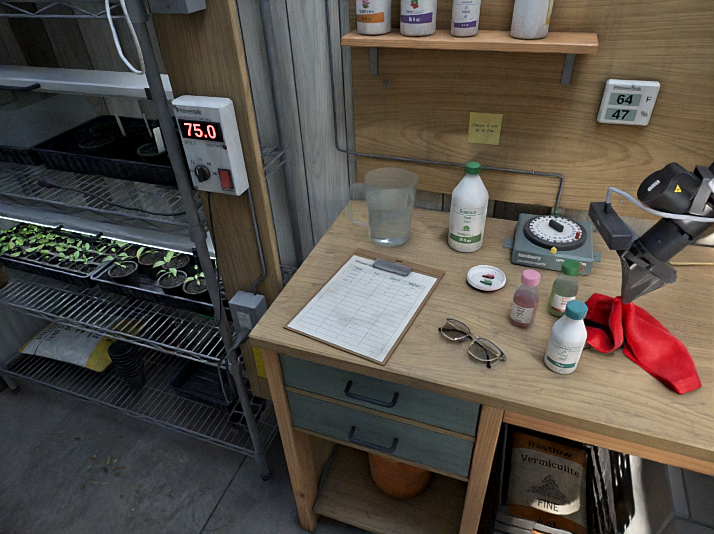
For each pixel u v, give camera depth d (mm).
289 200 1471
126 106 1539
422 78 1151
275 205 1561
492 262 1130
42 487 1668
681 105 1000
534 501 1355
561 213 1243
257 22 1231
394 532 1380
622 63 994
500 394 825
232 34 792
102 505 1607
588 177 1150
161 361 2123
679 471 1084
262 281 1117
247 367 1346
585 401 805
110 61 1460
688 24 921
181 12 749
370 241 1226
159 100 887
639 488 1234
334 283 1086
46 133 1464
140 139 1300
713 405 788
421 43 1003
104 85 1134
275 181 1505
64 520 1572
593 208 820
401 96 1194
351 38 1047
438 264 1134
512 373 860
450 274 1101
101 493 1641
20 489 1666
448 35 1019
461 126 1185
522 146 1162
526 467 1438
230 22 782
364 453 1585
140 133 1322
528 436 1550
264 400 1679
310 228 1566
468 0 954
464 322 972
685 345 895
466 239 1140
